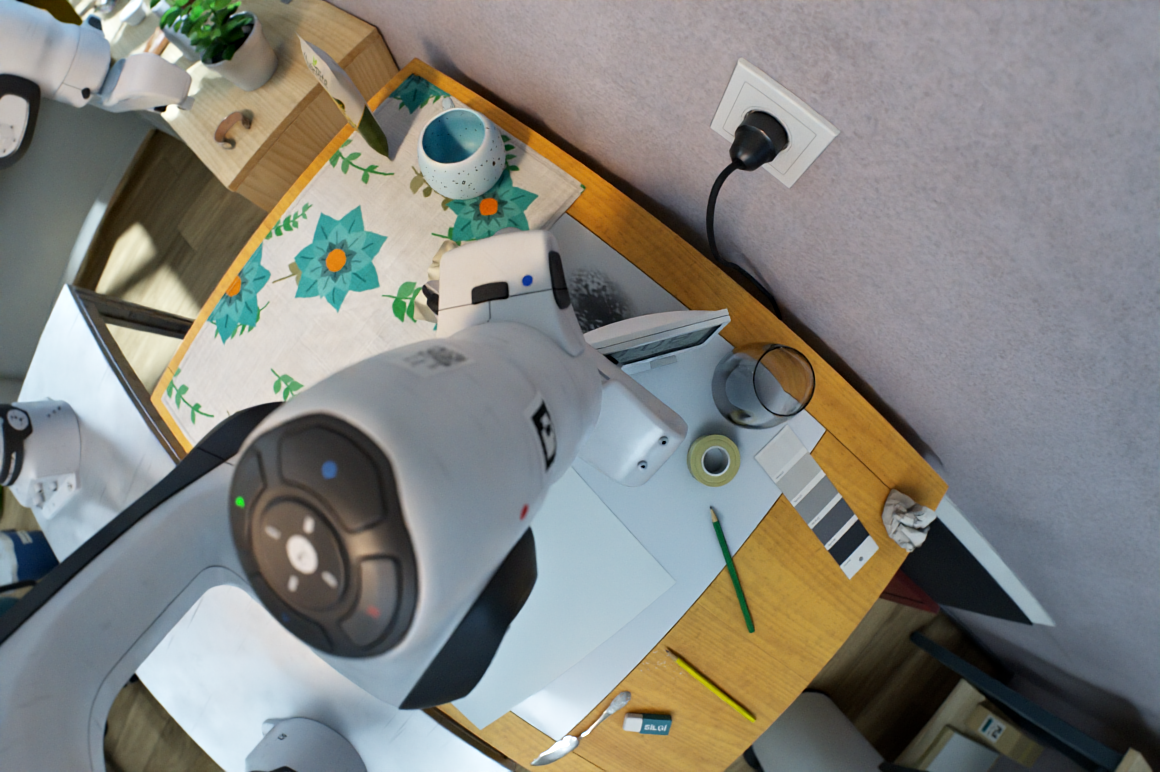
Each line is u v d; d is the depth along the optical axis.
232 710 0.454
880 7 0.169
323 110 0.622
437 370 0.140
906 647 1.208
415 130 0.516
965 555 0.641
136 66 0.319
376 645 0.105
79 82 0.274
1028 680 1.035
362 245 0.503
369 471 0.104
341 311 0.497
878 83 0.211
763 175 0.366
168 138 1.390
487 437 0.134
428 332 0.495
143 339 1.315
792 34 0.225
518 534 0.153
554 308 0.225
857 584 0.468
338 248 0.504
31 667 0.068
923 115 0.204
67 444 0.463
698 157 0.411
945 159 0.216
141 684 1.194
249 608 0.469
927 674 1.196
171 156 1.381
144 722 1.174
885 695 1.193
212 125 0.570
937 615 1.216
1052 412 0.283
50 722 0.063
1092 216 0.154
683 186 0.475
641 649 0.465
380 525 0.102
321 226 0.507
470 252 0.239
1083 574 0.382
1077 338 0.216
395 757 0.452
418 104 0.521
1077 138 0.134
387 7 0.512
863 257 0.354
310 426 0.107
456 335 0.210
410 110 0.520
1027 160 0.169
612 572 0.472
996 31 0.131
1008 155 0.177
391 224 0.502
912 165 0.240
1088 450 0.266
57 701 0.070
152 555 0.132
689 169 0.439
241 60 0.497
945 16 0.146
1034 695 0.978
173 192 1.365
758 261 0.496
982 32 0.137
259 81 0.562
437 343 0.164
